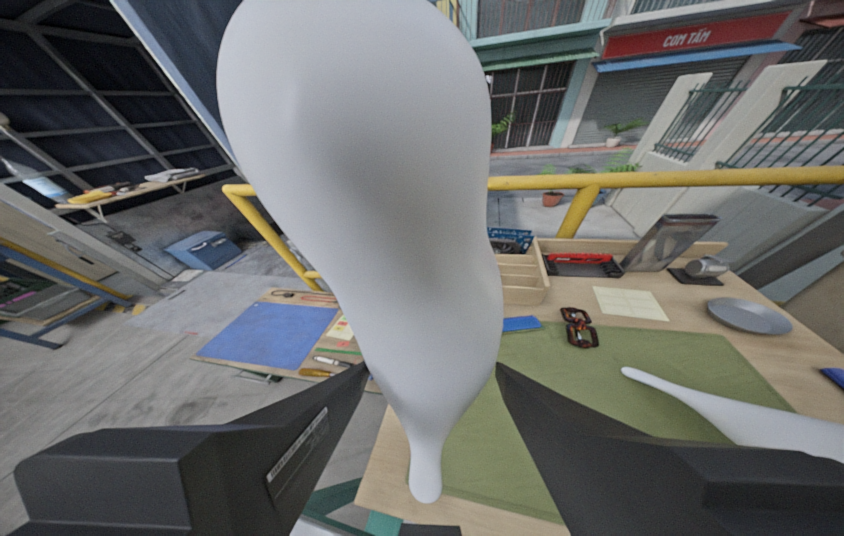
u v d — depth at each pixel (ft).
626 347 1.163
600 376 1.057
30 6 3.818
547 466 0.229
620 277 1.571
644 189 11.140
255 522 0.167
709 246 1.600
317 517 0.840
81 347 4.611
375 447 0.911
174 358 4.193
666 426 0.884
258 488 0.168
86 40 4.742
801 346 1.096
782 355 1.069
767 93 6.447
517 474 0.808
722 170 1.356
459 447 0.885
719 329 1.205
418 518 0.745
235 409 3.351
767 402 0.920
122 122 5.262
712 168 8.110
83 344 4.674
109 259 5.300
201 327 4.765
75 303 4.940
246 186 2.093
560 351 1.175
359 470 2.662
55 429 3.335
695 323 1.246
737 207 6.986
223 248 6.812
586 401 0.978
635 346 1.163
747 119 6.944
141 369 4.058
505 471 0.817
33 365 4.338
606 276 1.597
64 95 4.615
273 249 7.395
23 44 4.154
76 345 4.667
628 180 1.457
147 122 5.740
